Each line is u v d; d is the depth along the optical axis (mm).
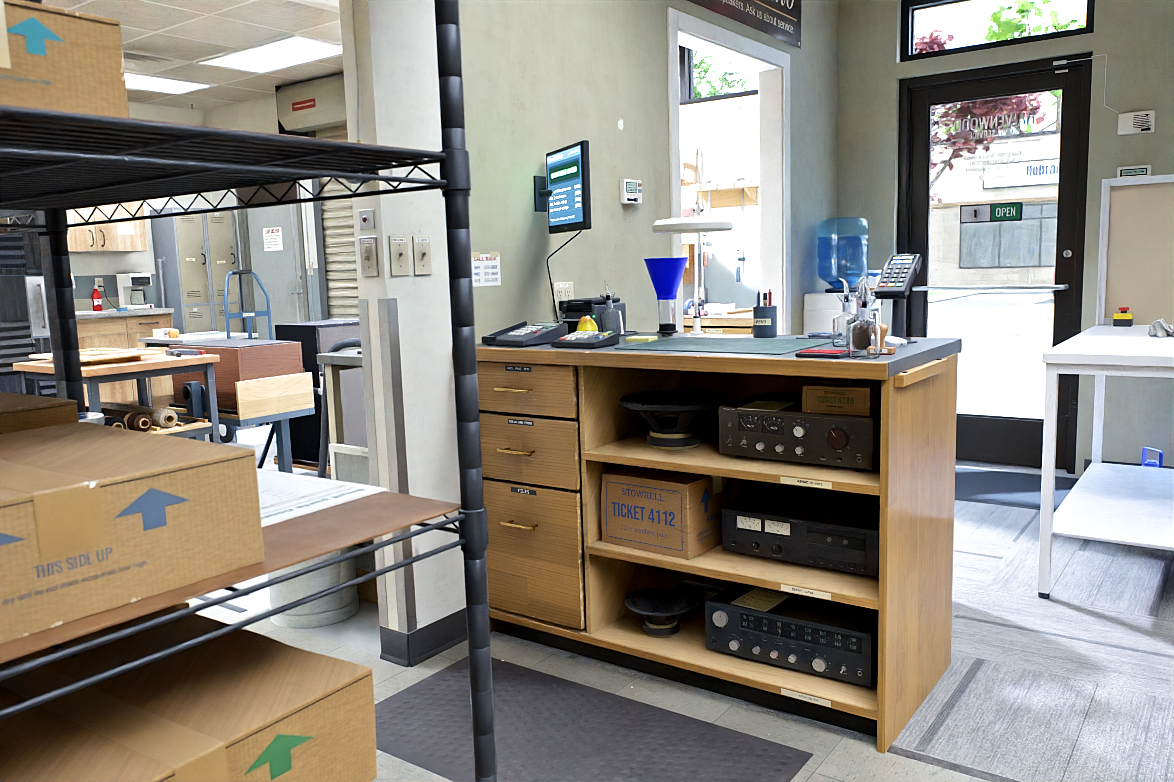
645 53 3610
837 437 2250
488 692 1024
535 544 2762
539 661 2763
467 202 955
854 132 5201
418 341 2716
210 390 4223
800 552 2392
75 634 682
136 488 739
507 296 3026
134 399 7865
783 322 4793
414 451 2727
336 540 898
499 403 2773
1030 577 3334
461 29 2788
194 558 783
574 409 2611
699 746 2246
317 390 4834
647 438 2663
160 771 770
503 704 2495
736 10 4173
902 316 2483
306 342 4931
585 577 2687
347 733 933
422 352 2731
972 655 2707
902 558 2216
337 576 3117
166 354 4272
